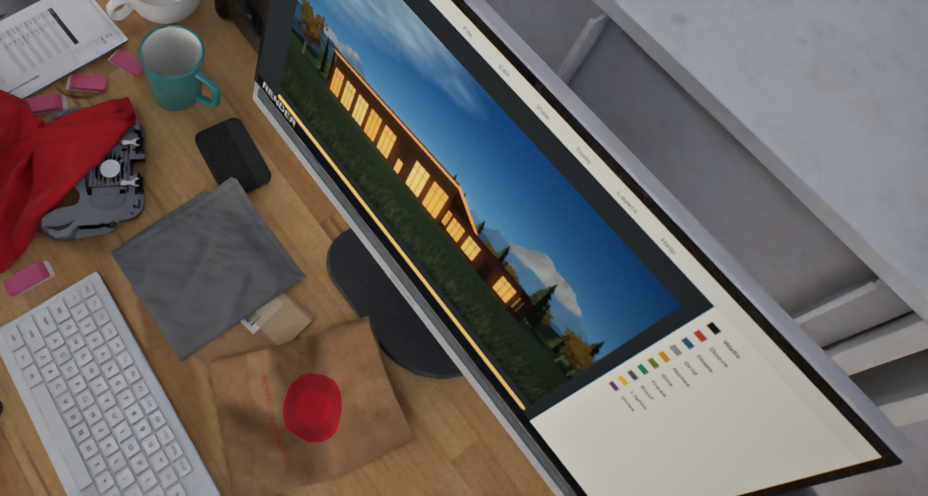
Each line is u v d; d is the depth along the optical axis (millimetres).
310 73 872
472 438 934
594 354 672
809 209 751
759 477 574
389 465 914
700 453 616
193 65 1121
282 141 1103
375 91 776
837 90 788
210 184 1065
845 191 733
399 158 795
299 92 915
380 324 979
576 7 883
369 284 1002
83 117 1054
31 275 977
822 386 494
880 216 723
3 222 1006
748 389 546
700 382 581
